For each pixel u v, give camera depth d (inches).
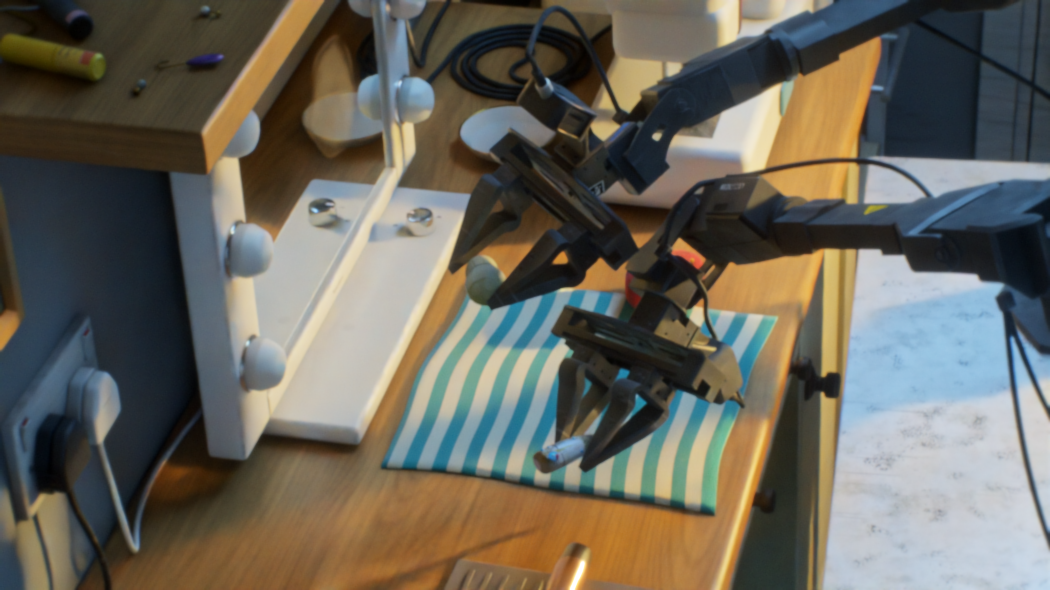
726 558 80.20
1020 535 82.68
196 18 64.22
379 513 82.68
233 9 64.53
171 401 86.88
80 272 78.34
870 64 105.63
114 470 82.60
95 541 78.40
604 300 91.92
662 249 77.93
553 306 91.75
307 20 65.99
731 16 93.04
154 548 81.75
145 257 83.30
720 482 83.22
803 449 101.93
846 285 111.08
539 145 100.82
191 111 60.38
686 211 78.57
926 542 82.58
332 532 81.99
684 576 79.47
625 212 96.95
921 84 134.48
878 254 96.45
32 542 76.97
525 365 88.93
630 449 84.73
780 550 103.22
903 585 80.91
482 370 88.76
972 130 135.23
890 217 71.89
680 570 79.71
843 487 85.06
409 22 109.75
